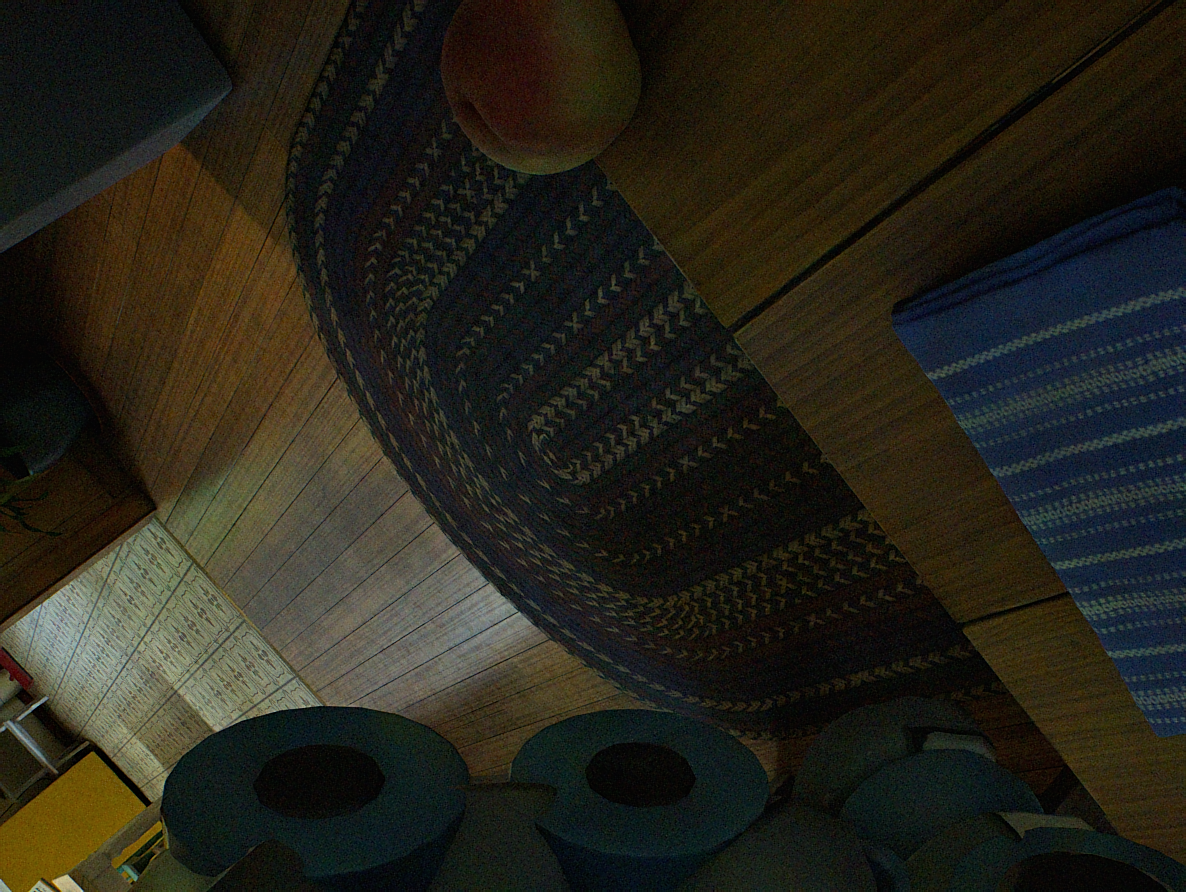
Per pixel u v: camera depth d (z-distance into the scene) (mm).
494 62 574
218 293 3010
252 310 2955
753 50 578
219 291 3000
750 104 598
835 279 634
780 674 2496
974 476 660
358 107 2192
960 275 585
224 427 3517
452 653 3513
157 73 2299
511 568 2938
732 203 645
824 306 650
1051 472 609
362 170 2303
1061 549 633
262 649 4635
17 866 8106
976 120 529
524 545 2827
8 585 4141
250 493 3710
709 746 125
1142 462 573
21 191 2192
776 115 593
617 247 1998
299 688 4653
